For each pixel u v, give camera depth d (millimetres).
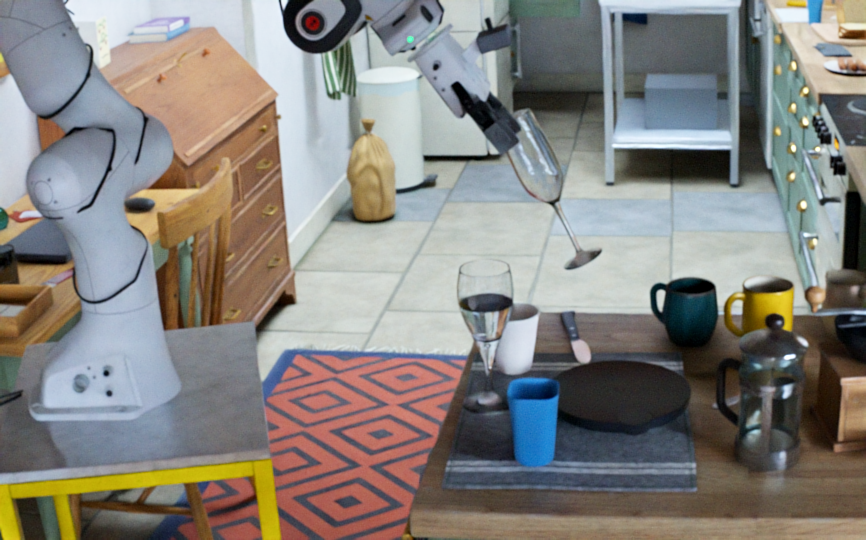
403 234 5453
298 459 3599
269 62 4825
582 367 1842
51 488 1606
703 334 1941
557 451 1659
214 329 2026
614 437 1686
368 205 5575
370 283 4920
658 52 7742
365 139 5561
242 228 4177
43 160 1598
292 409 3905
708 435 1680
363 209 5589
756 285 1959
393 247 5302
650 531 1499
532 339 1876
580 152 6552
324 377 4116
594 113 7347
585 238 5281
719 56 7678
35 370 1900
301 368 4190
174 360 1916
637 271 4887
